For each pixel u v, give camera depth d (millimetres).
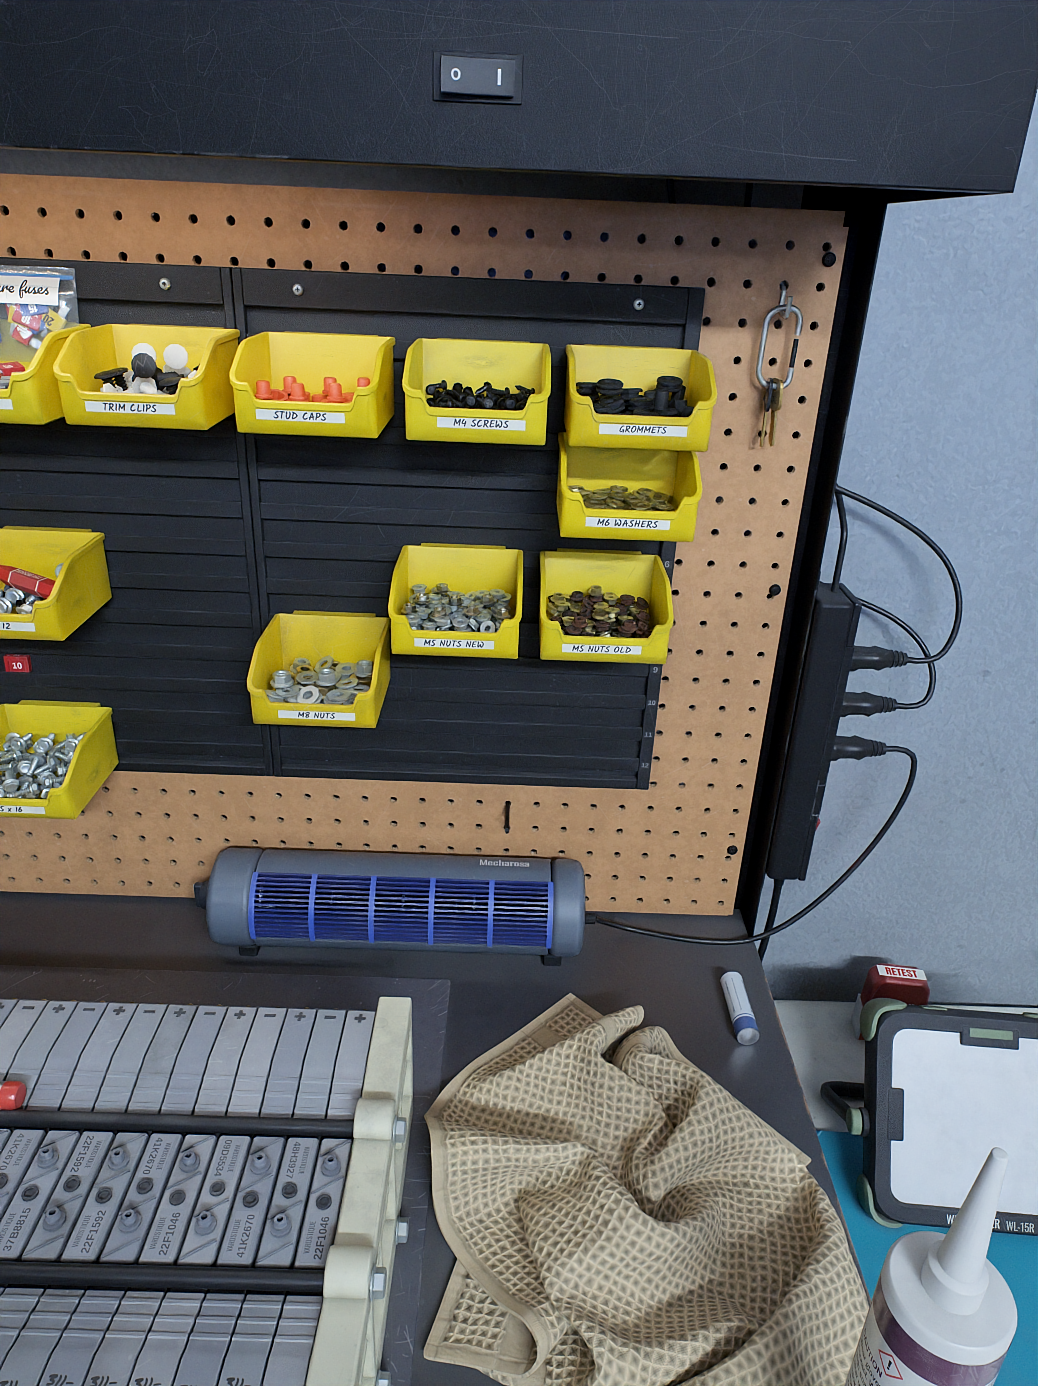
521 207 639
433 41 435
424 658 770
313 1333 449
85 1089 570
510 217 641
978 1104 756
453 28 433
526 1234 583
